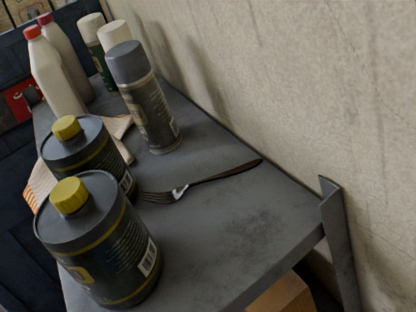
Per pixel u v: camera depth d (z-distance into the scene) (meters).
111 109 0.773
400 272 0.354
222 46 0.487
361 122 0.306
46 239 0.295
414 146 0.262
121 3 0.926
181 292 0.344
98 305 0.343
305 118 0.385
